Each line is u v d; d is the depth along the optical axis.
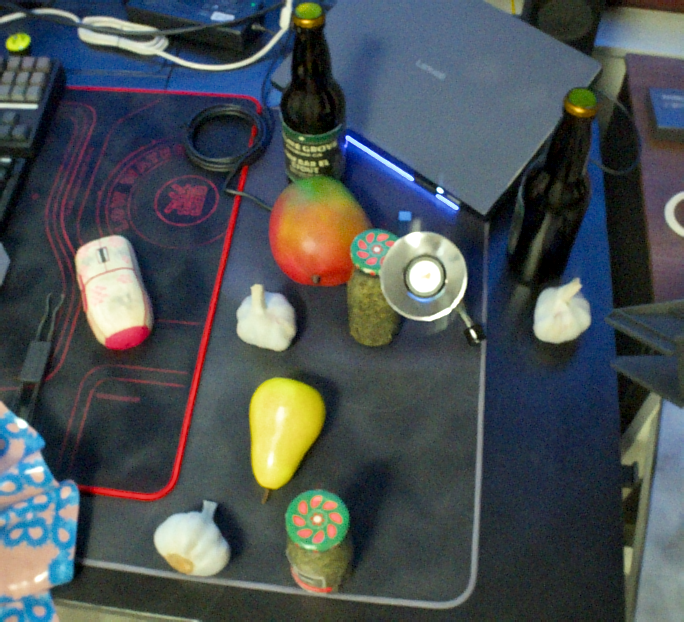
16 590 0.674
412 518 0.730
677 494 0.804
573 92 0.691
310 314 0.842
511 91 0.907
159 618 0.690
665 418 0.849
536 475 0.753
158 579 0.704
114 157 0.952
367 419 0.781
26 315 0.838
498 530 0.726
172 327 0.830
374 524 0.728
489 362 0.816
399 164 0.920
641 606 0.746
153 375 0.802
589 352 0.821
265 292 0.811
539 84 0.903
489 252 0.886
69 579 0.689
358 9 0.986
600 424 0.780
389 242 0.733
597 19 0.955
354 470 0.755
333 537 0.594
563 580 0.702
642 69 1.098
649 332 0.595
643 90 1.076
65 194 0.923
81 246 0.884
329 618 0.687
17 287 0.857
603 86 1.333
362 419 0.781
